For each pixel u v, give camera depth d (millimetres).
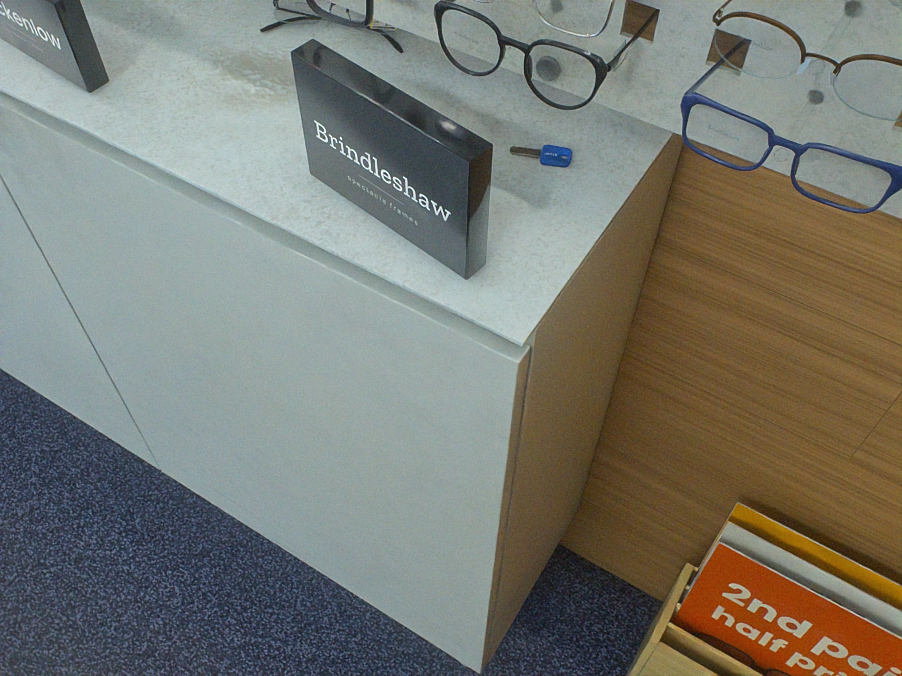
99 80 741
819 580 1009
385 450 840
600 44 605
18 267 1064
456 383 672
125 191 754
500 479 747
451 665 1374
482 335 619
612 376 1036
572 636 1402
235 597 1438
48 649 1386
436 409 721
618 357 1010
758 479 1059
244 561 1475
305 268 675
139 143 703
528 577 1186
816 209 747
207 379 975
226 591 1444
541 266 626
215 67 763
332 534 1128
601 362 916
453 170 545
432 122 549
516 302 606
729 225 810
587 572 1467
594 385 944
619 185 677
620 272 782
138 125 716
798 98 553
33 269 1038
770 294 842
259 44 784
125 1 824
